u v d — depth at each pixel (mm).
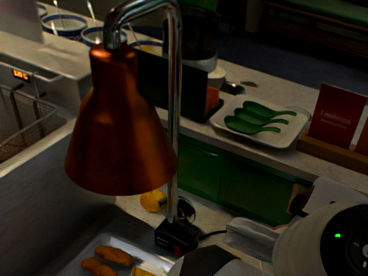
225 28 4297
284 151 937
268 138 957
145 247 942
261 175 964
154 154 574
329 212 300
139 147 555
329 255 282
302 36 3990
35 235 803
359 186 876
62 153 781
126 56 500
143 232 974
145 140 557
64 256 913
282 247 403
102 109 528
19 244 771
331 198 435
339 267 281
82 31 1529
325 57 4073
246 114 1006
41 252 840
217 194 1066
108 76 505
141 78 976
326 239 286
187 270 317
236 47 3996
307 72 3773
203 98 935
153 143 569
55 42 1203
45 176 763
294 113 985
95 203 949
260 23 4275
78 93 789
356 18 3625
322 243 286
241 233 471
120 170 557
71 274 855
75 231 920
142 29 4046
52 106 784
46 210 803
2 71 844
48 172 766
